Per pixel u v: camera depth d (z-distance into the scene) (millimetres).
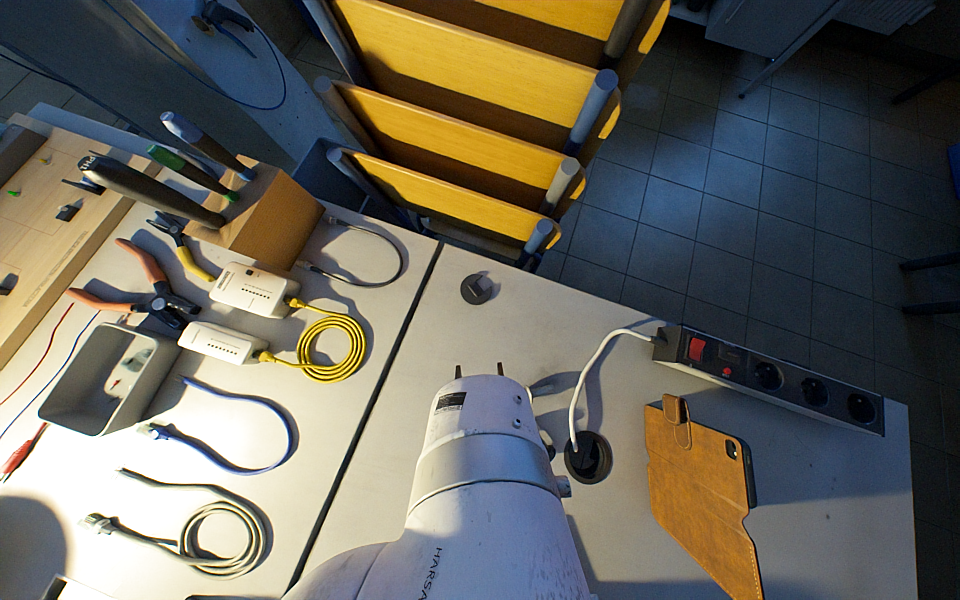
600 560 298
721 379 309
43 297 330
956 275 1249
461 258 379
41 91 1274
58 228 349
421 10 264
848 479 330
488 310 362
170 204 231
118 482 297
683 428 272
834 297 1192
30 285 330
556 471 318
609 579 295
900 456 340
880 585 304
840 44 1584
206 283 355
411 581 73
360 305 357
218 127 725
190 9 530
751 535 311
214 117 690
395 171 322
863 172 1371
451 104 311
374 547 90
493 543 76
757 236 1251
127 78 597
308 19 1325
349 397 328
